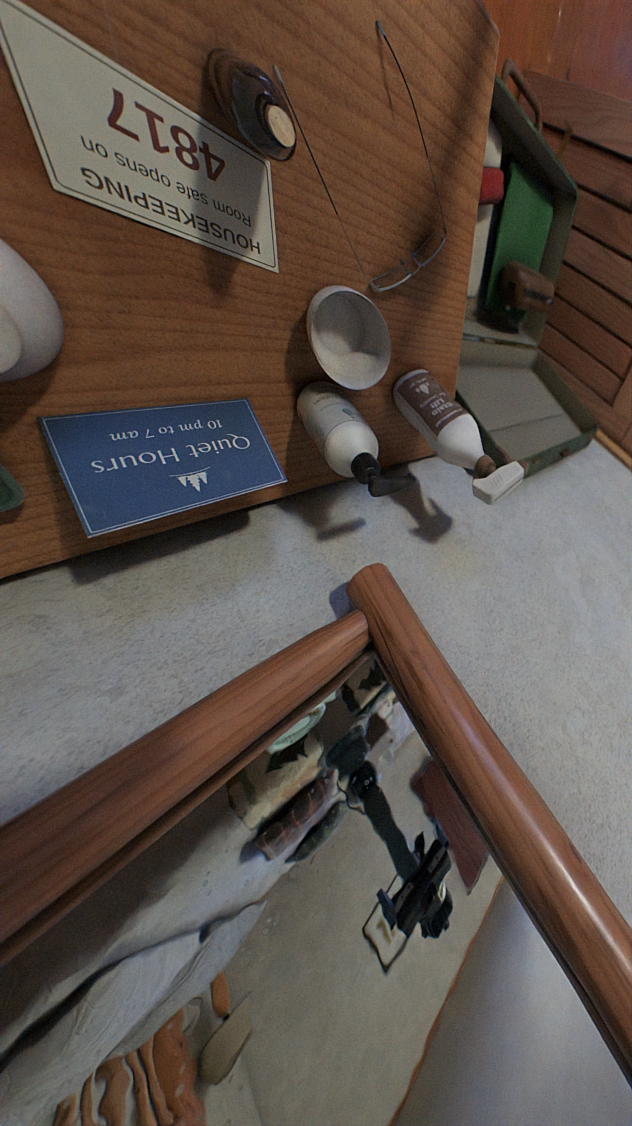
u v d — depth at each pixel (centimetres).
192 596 28.3
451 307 44.0
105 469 20.8
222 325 25.0
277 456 34.8
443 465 61.5
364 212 29.0
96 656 22.7
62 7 13.8
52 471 21.2
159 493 22.3
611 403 117.1
